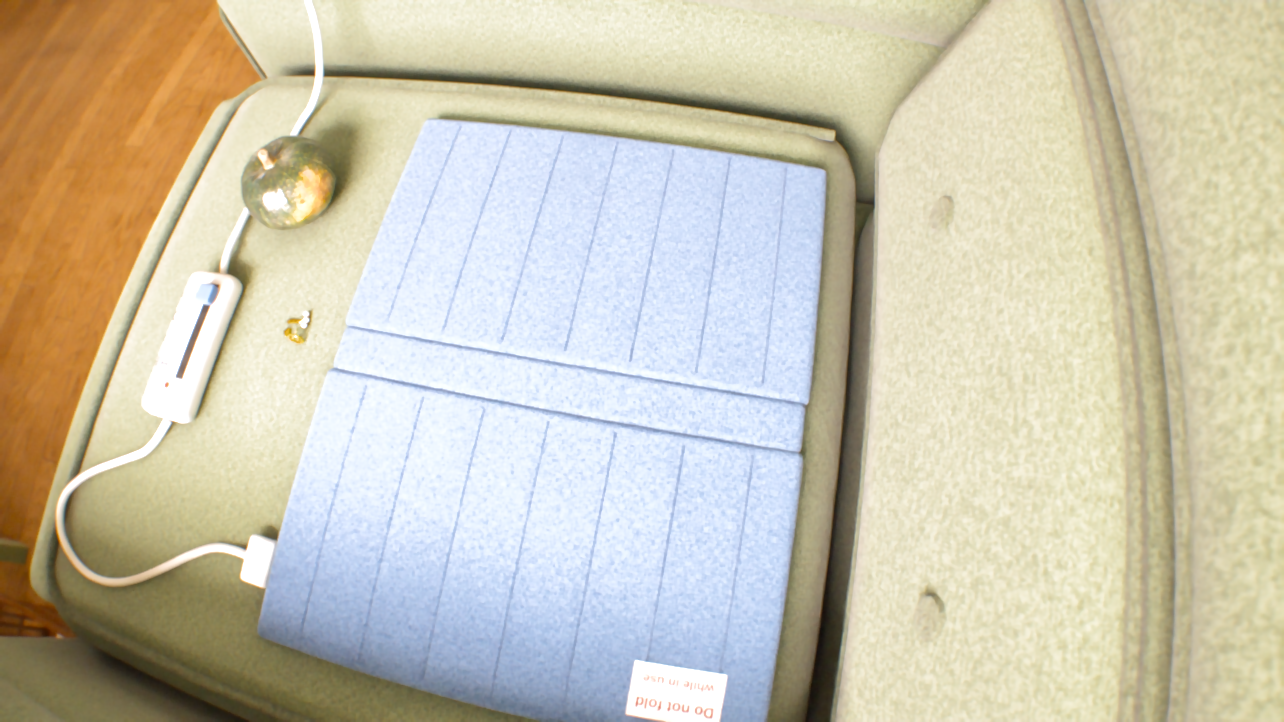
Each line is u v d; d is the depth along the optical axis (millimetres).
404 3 441
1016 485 217
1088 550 181
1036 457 211
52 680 278
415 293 395
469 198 421
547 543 342
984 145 286
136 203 1009
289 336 389
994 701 193
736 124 466
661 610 329
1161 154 182
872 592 291
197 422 374
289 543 337
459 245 408
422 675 313
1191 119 165
